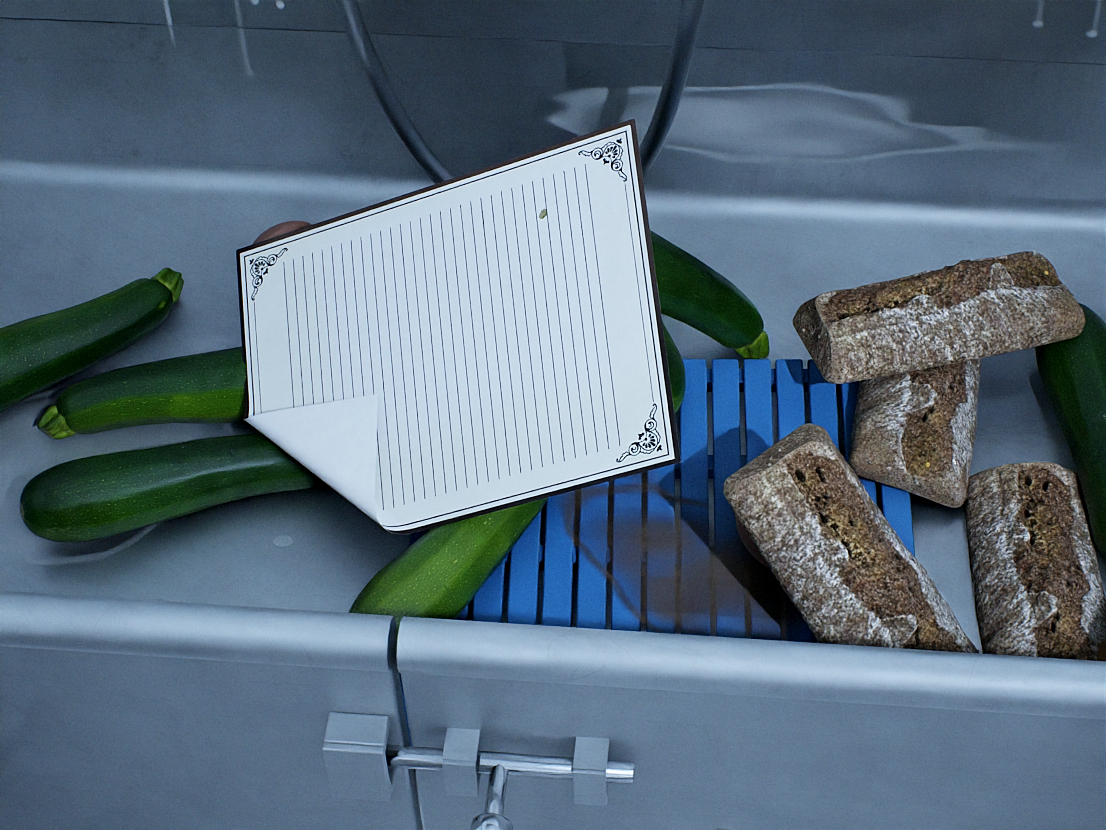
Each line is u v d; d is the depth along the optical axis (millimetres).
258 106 1547
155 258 1557
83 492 1372
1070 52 1442
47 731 1016
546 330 1342
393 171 1579
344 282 1417
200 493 1392
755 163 1543
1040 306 1408
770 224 1558
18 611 949
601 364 1319
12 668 978
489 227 1380
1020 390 1460
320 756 1009
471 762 969
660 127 1415
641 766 989
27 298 1538
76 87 1550
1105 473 1369
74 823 1079
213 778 1033
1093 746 942
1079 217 1544
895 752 961
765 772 983
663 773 992
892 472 1382
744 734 961
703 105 1507
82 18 1502
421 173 1578
